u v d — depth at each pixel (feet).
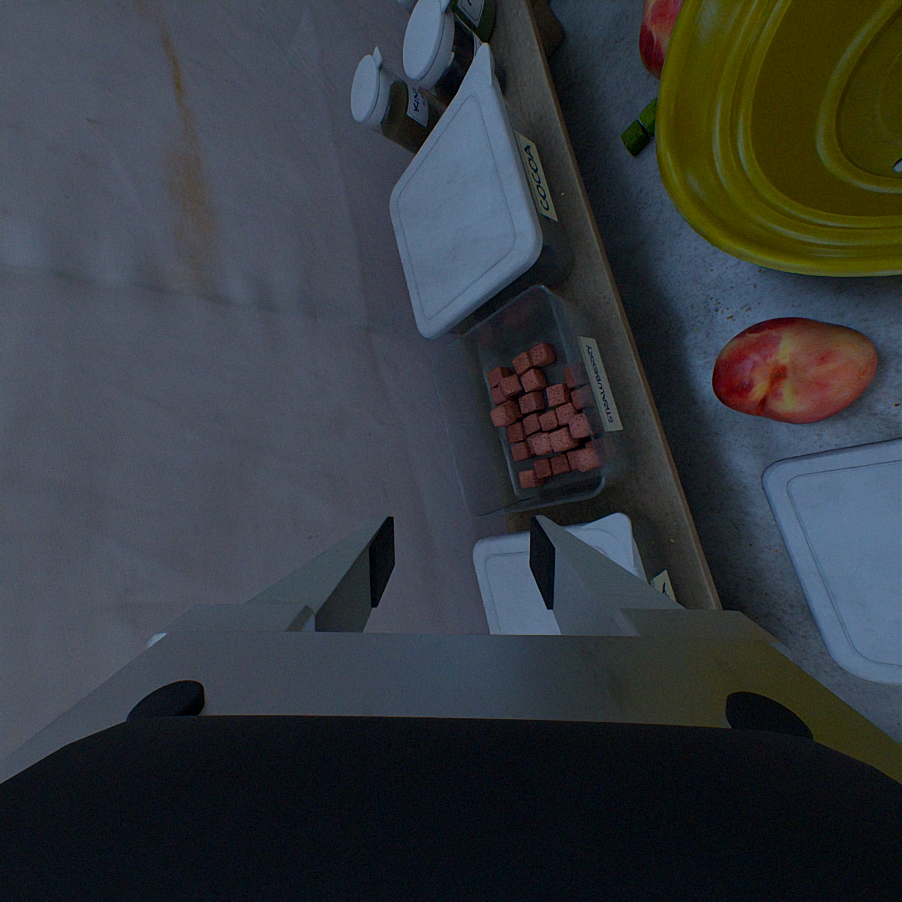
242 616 0.219
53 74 1.231
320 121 1.946
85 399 1.019
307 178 1.742
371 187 2.047
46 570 0.879
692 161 0.985
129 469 1.013
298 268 1.560
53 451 0.943
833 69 1.014
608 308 1.144
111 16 1.420
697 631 0.203
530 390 1.294
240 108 1.649
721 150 1.001
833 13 0.960
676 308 1.341
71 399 1.003
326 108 1.989
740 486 1.247
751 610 1.255
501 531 1.947
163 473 1.055
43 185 1.123
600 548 0.929
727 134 0.994
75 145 1.199
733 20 0.954
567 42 1.563
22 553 0.866
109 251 1.172
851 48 0.996
